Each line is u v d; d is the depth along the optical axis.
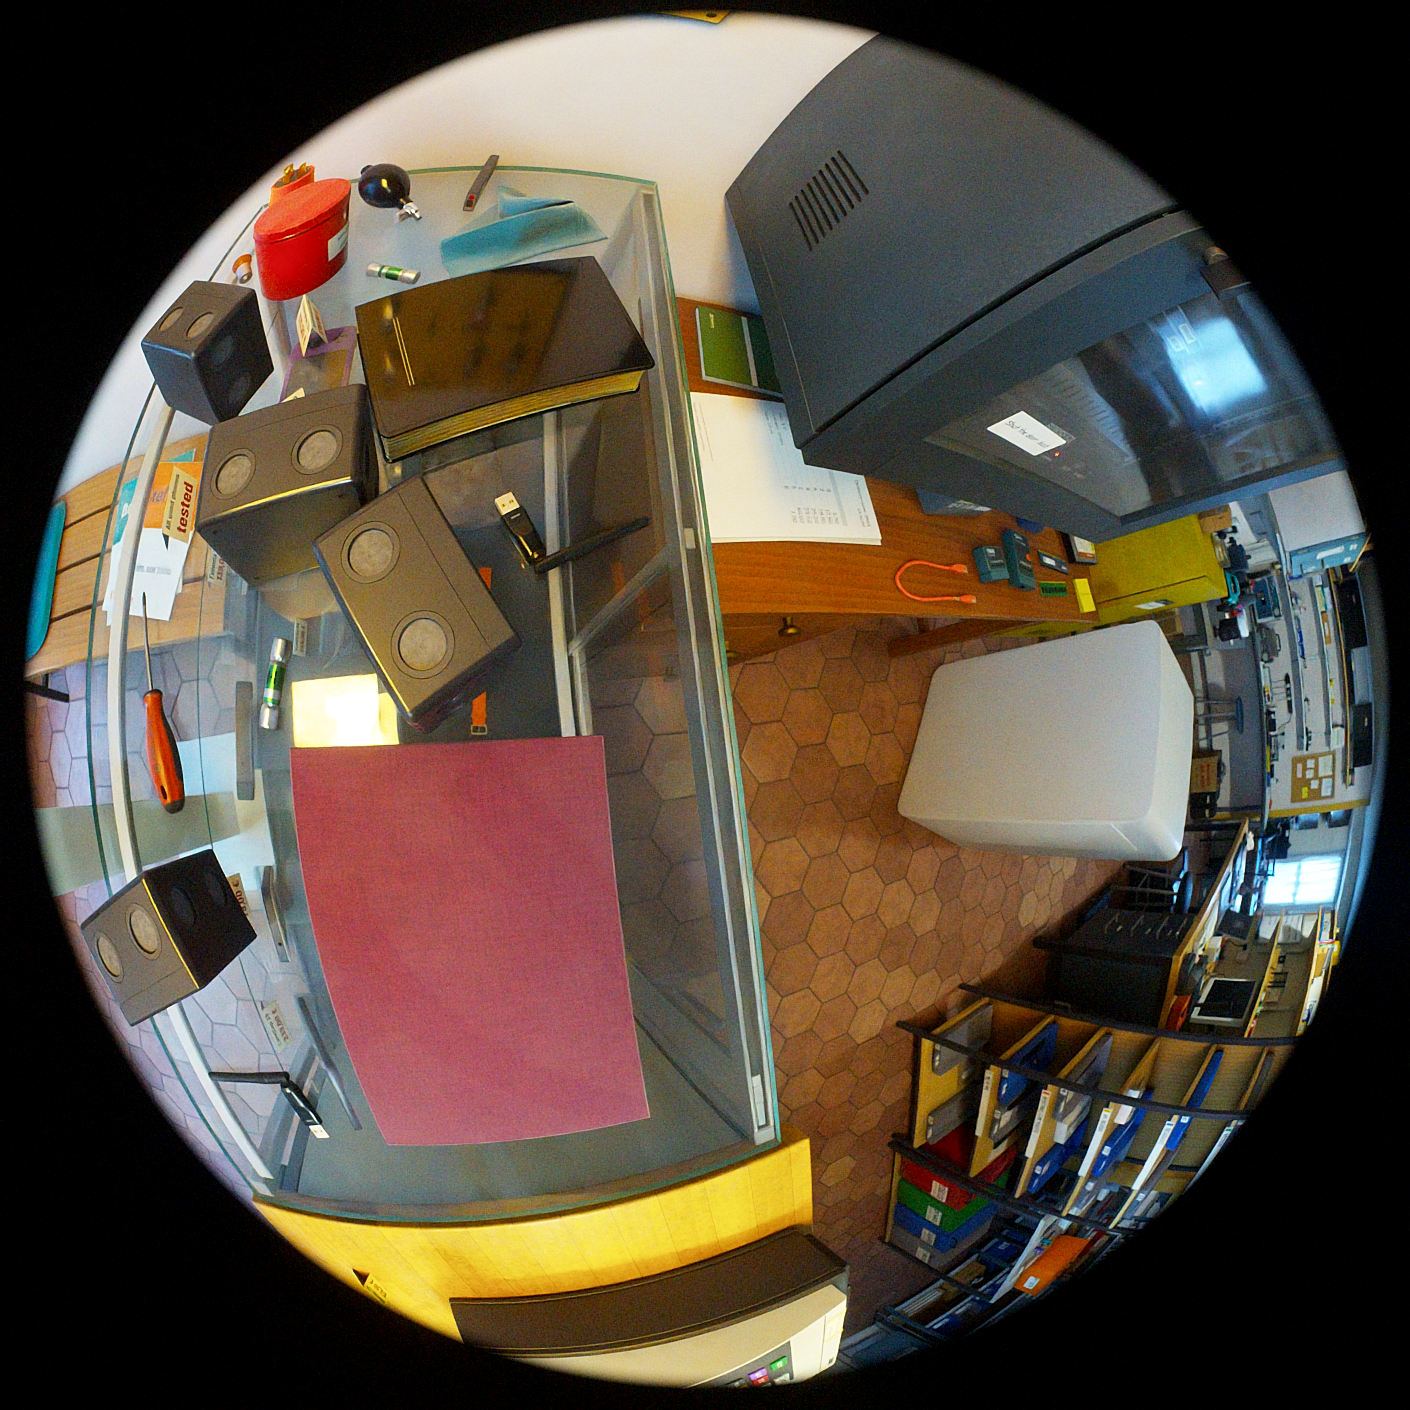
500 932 0.294
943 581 0.801
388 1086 0.241
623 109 0.298
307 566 0.261
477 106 0.236
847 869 1.567
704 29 0.169
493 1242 0.239
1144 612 1.571
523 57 0.173
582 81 0.240
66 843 0.226
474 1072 0.270
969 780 1.430
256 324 0.191
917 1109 1.457
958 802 1.430
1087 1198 0.720
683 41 0.190
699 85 0.269
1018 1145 1.351
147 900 0.129
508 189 0.310
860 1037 1.533
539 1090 0.285
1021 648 1.451
